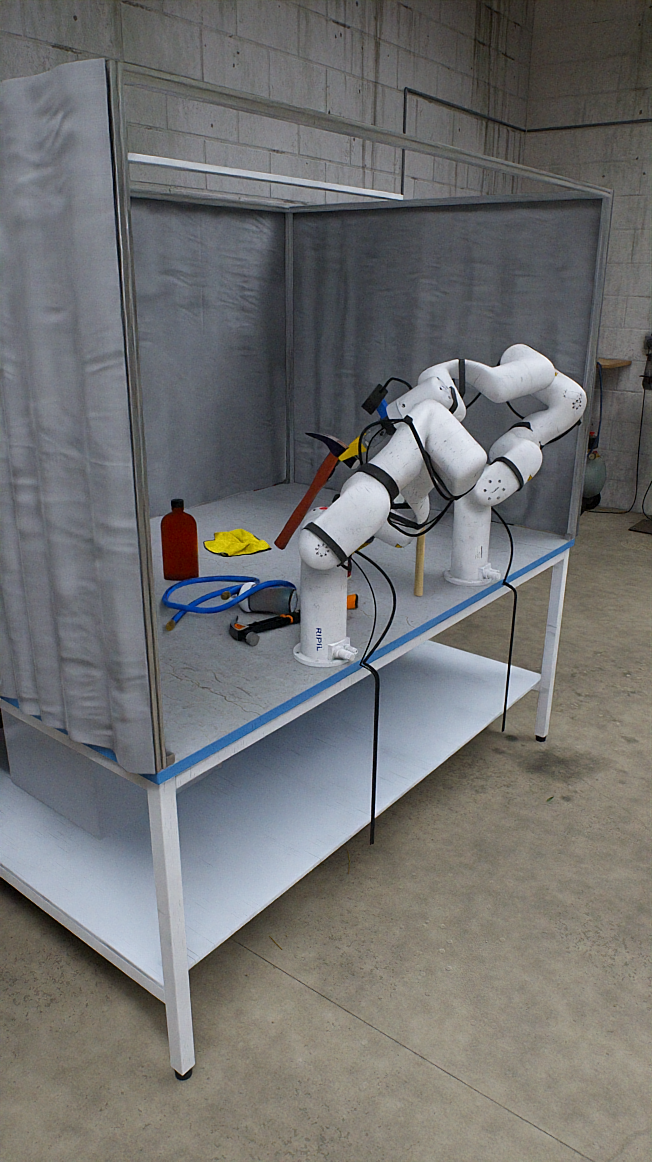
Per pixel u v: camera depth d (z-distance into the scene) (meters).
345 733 2.362
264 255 2.851
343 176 4.009
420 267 2.633
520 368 1.917
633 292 5.216
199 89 1.082
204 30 3.163
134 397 1.107
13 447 1.273
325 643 1.669
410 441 1.540
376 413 2.891
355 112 3.976
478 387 1.956
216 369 2.800
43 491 1.250
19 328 1.196
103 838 1.901
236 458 2.988
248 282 2.820
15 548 1.365
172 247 2.536
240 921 1.658
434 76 4.426
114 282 1.051
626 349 5.339
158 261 2.514
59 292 1.125
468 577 2.135
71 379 1.160
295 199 3.778
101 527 1.181
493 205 2.440
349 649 1.681
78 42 2.761
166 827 1.363
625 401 5.432
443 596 2.056
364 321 2.827
